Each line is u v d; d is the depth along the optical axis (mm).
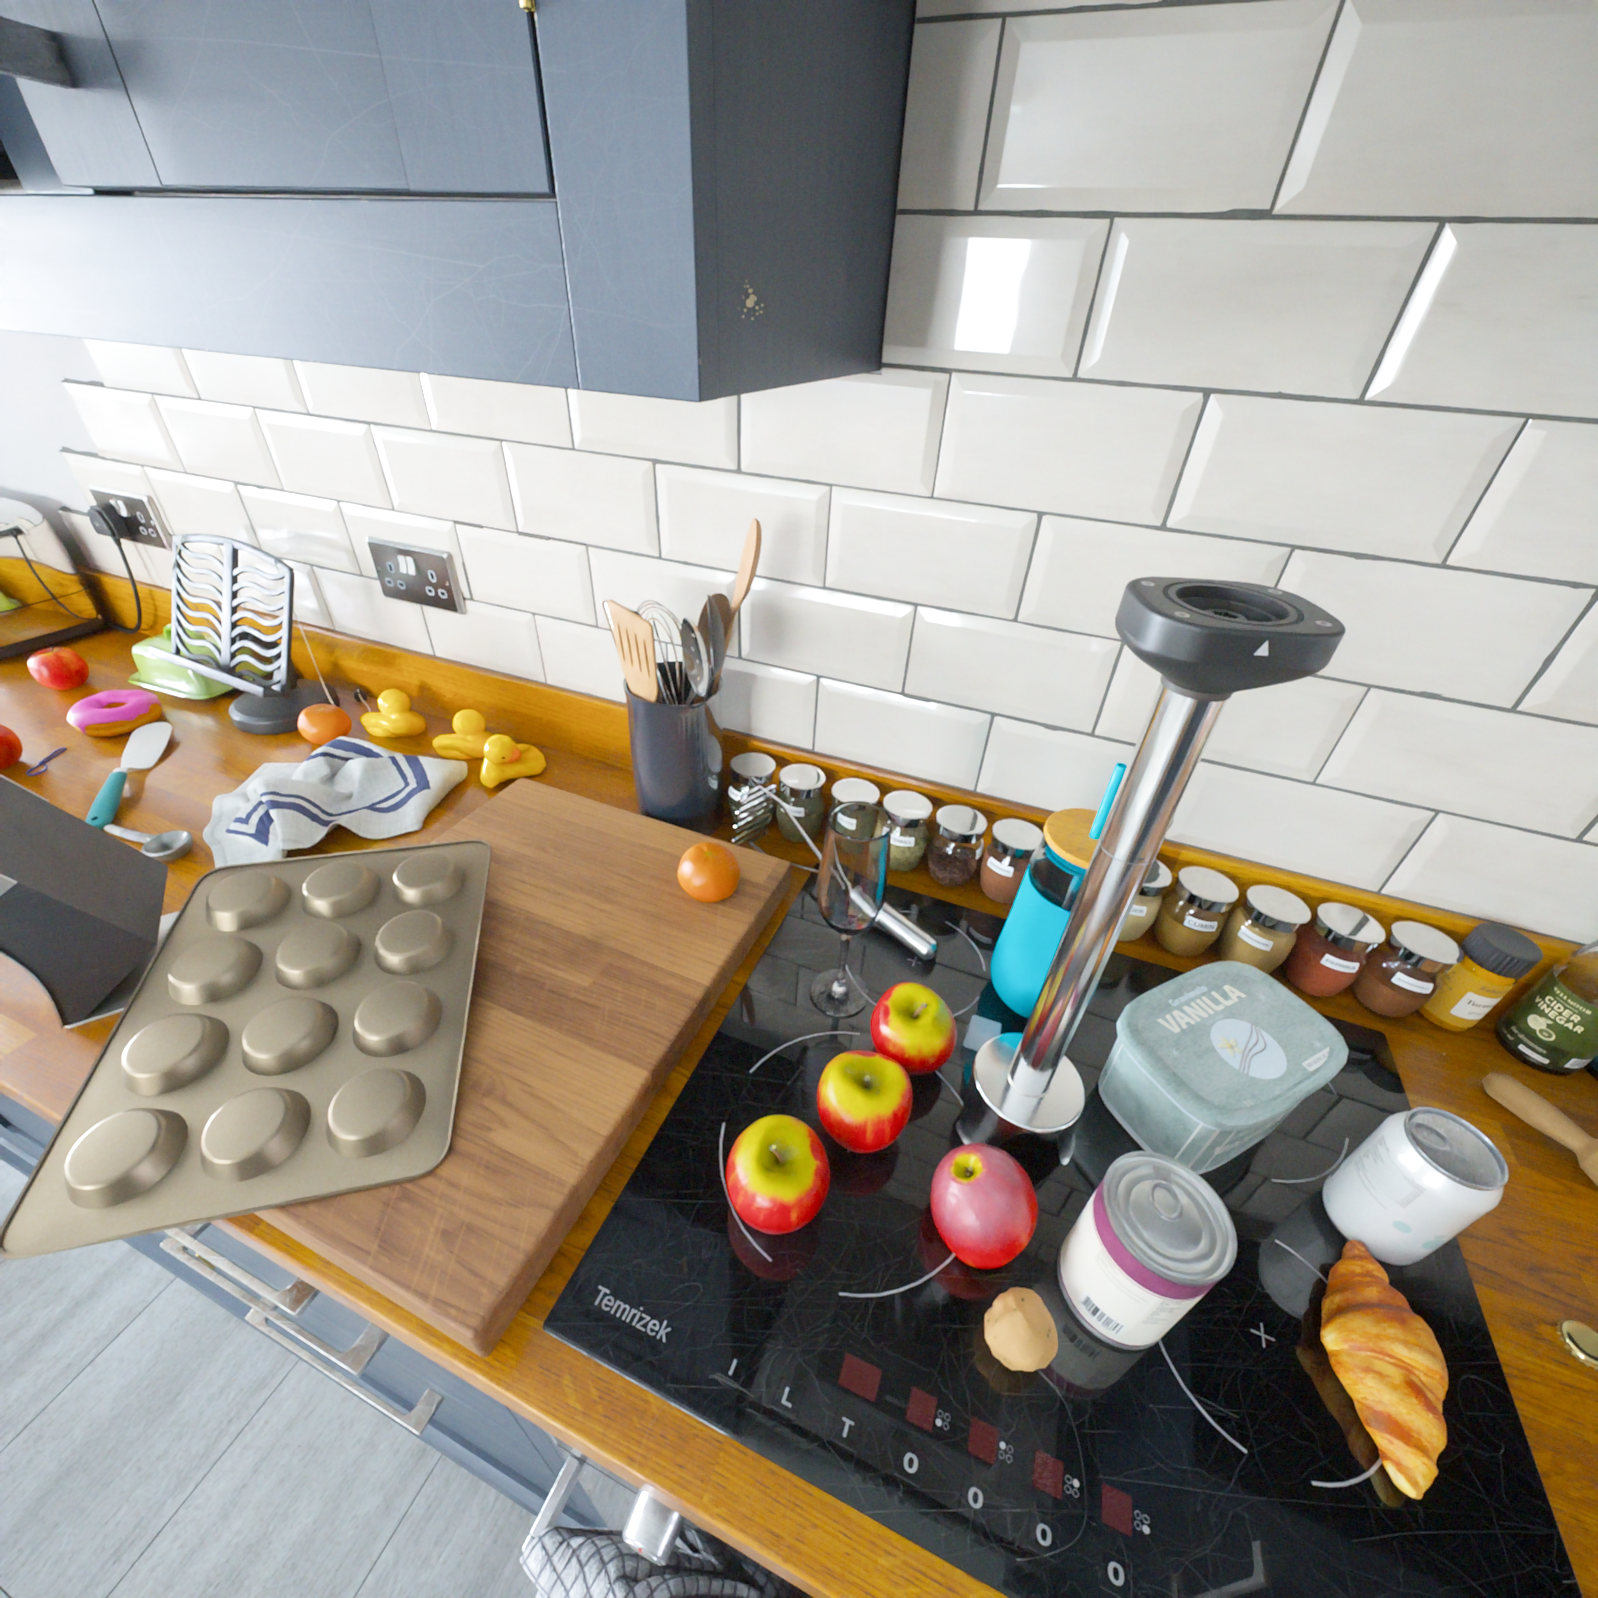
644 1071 552
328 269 399
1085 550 620
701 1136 554
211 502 1028
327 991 581
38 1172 464
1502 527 508
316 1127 498
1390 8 407
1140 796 370
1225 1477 404
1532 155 415
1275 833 692
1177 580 343
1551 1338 472
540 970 630
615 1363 433
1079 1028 655
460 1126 509
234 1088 515
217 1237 801
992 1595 365
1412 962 641
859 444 645
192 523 1071
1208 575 594
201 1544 971
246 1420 1078
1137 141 473
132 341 485
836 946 725
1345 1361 435
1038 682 701
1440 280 455
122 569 1210
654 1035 580
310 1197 462
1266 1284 486
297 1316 559
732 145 329
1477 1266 506
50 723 1014
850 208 469
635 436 723
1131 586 331
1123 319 526
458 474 833
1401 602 554
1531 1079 638
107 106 380
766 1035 633
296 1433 1069
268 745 993
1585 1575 381
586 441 748
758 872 752
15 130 428
